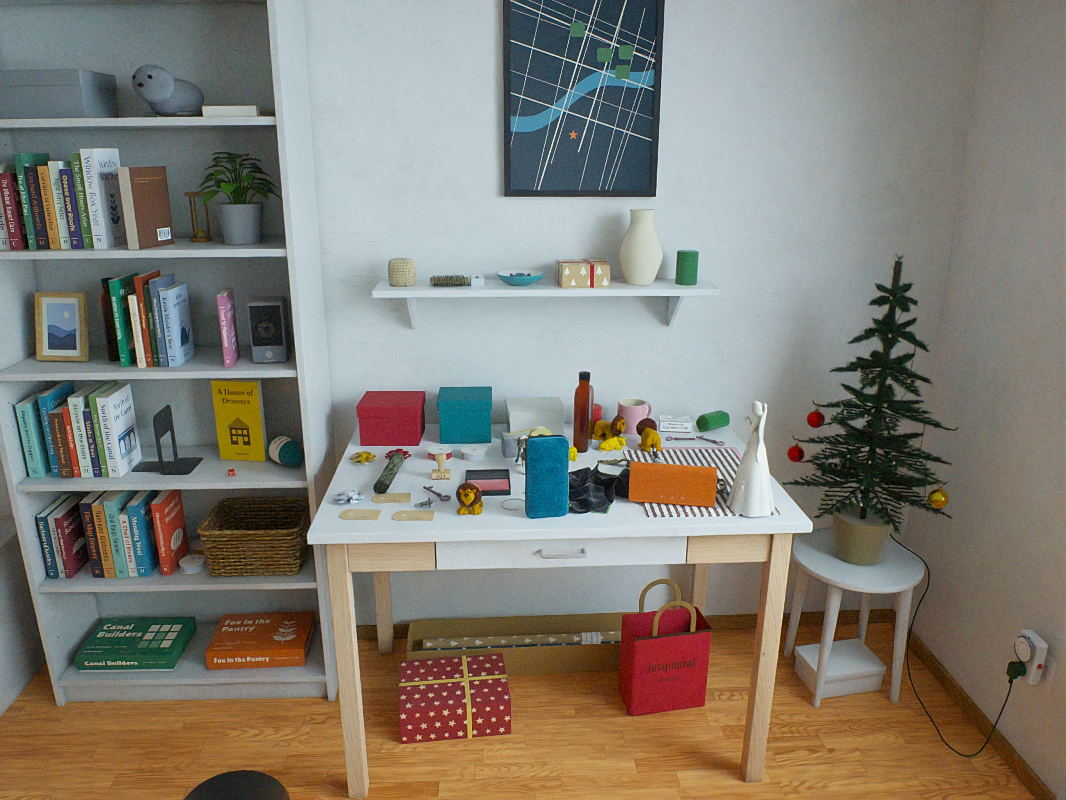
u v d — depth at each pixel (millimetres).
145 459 2223
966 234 2230
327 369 2275
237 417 2183
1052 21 1854
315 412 2110
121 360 2009
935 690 2338
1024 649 1902
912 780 1998
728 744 2130
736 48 2109
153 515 2147
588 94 2109
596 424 2235
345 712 1863
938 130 2202
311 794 1955
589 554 1777
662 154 2183
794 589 2631
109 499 2133
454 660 2304
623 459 2043
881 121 2187
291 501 2357
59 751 2078
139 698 2278
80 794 1938
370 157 2142
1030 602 1975
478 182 2178
